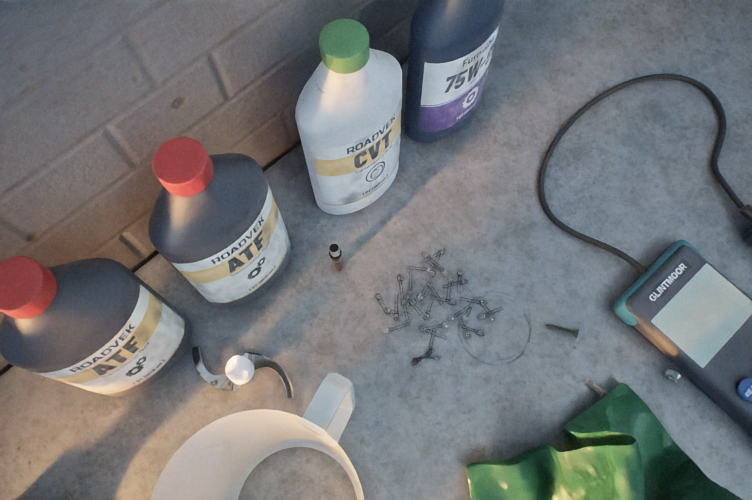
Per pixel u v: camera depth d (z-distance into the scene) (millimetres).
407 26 694
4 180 446
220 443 575
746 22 737
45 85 413
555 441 571
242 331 613
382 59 502
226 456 571
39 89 412
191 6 453
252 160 491
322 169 558
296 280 631
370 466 566
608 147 680
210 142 590
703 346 573
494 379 592
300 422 581
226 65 526
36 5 368
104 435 580
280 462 568
